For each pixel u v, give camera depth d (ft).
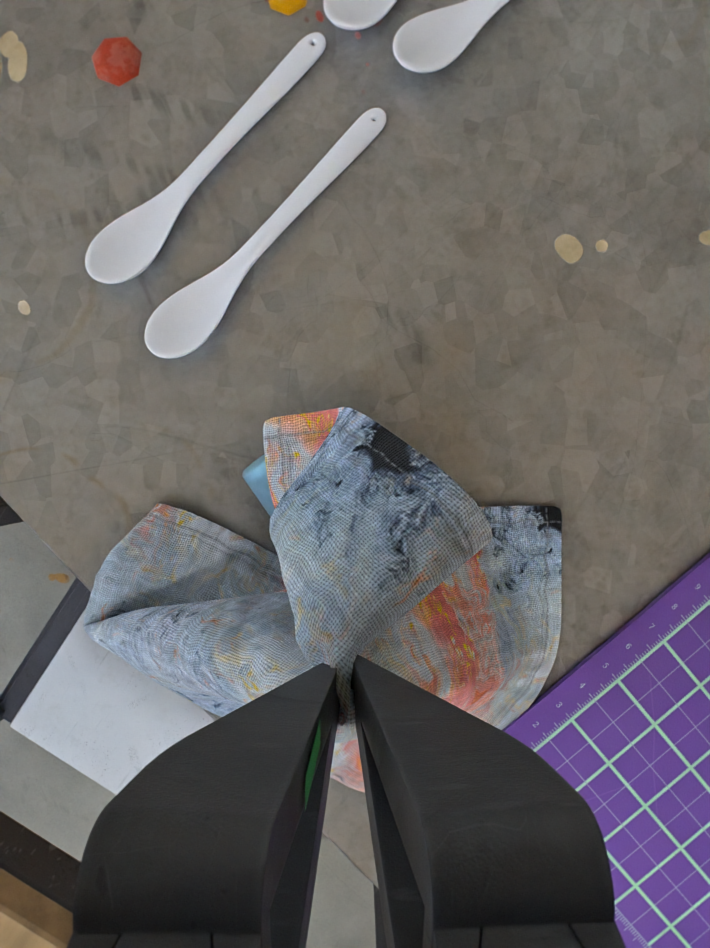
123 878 0.198
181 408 0.809
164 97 0.793
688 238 0.815
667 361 0.820
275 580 0.805
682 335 0.819
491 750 0.269
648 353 0.819
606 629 0.832
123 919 0.196
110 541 0.813
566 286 0.814
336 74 0.797
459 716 0.313
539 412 0.819
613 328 0.817
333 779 0.832
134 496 0.812
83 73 0.790
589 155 0.808
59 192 0.795
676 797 0.832
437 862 0.203
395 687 0.367
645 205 0.812
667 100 0.807
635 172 0.810
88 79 0.790
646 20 0.803
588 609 0.831
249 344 0.808
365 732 0.374
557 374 0.818
